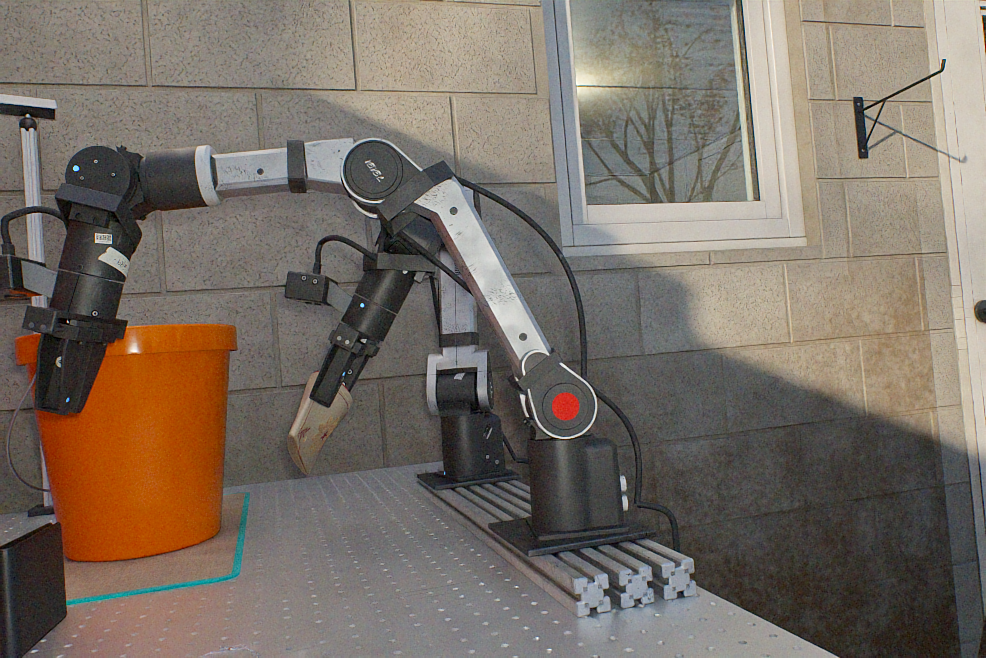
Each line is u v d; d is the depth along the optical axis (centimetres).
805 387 190.1
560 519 73.3
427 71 166.8
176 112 151.7
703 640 54.5
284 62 158.1
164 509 92.6
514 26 173.1
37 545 66.5
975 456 203.8
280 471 153.7
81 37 147.5
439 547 87.0
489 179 169.4
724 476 182.2
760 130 198.9
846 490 191.4
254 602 71.9
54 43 146.1
